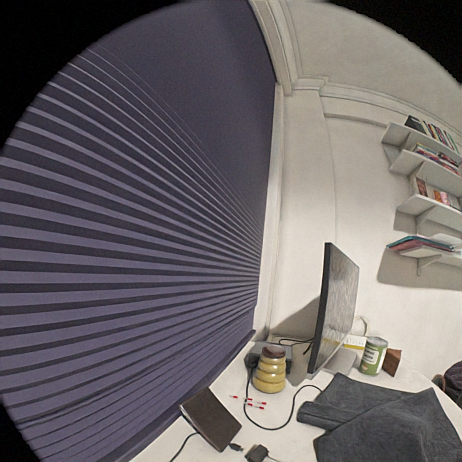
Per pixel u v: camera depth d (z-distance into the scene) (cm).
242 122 30.8
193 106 15.2
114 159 8.7
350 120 74.6
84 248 8.1
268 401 30.7
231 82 20.8
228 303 36.8
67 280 6.9
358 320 76.7
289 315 76.3
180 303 20.8
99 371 8.9
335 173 80.2
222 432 18.9
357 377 38.3
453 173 35.9
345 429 18.1
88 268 8.7
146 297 15.1
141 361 14.3
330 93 71.7
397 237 70.4
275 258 74.2
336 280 36.2
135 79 5.5
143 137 10.6
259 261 60.9
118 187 9.9
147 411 14.3
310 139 73.4
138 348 13.7
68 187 5.6
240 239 40.4
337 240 80.7
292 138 76.2
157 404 16.3
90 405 7.2
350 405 26.5
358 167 75.9
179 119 13.7
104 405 8.6
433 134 37.1
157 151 12.8
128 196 11.4
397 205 69.7
